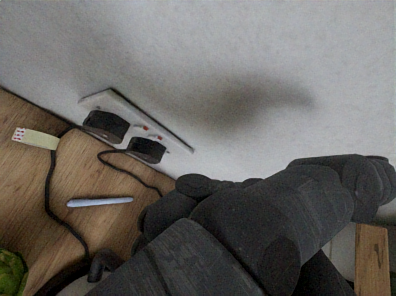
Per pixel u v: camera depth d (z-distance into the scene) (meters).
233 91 0.166
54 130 0.372
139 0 0.118
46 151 0.363
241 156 0.287
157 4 0.116
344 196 0.058
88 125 0.249
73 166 0.395
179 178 0.097
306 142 0.202
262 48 0.122
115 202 0.448
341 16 0.095
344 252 0.376
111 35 0.150
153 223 0.076
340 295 0.055
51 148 0.333
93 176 0.423
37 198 0.354
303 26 0.103
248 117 0.193
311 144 0.202
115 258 0.335
